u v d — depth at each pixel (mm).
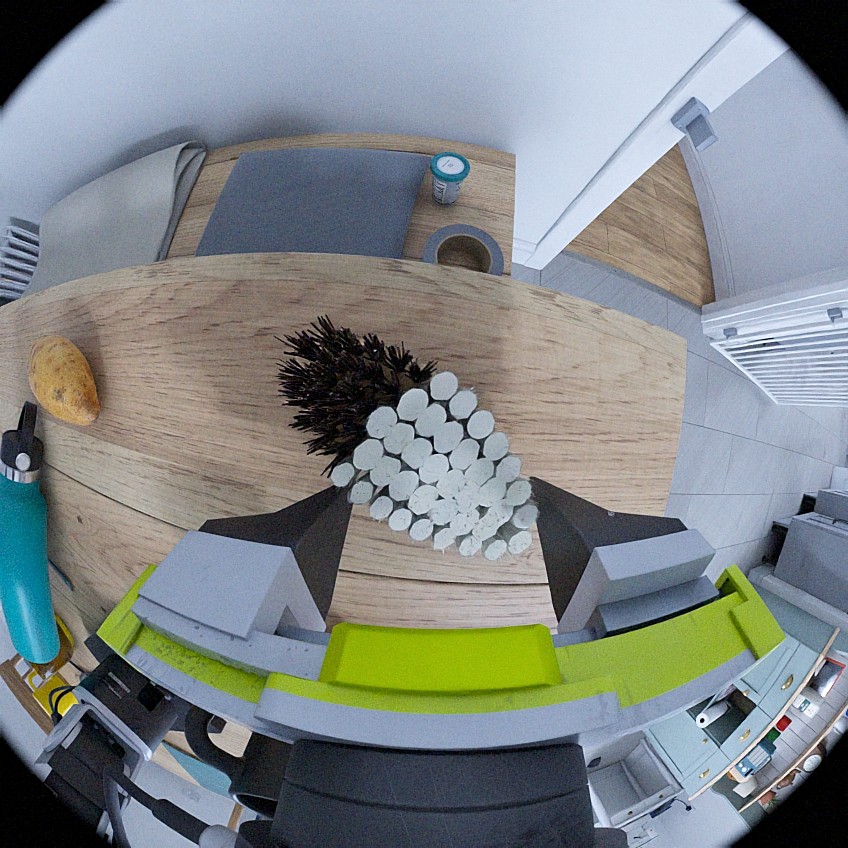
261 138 401
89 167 261
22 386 125
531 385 148
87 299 129
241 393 141
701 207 880
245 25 117
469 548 109
